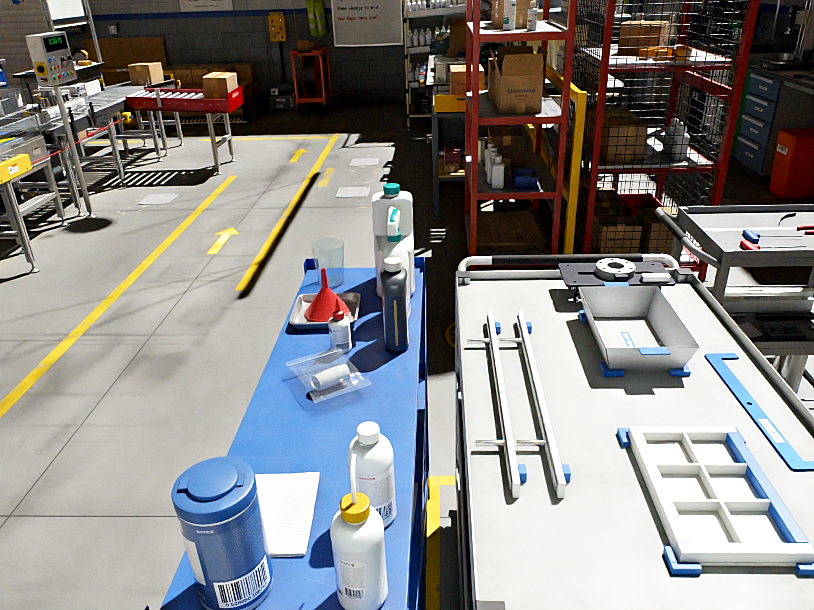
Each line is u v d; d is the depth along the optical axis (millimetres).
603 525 1034
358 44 9027
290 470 1171
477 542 1011
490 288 1815
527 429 1255
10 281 4178
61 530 2263
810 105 5178
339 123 8305
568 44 3328
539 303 1725
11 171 4043
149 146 7464
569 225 3769
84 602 1997
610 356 1386
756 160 5497
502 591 930
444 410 2817
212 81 6006
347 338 1512
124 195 5784
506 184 3842
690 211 2430
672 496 1075
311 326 1623
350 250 4478
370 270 1949
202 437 2699
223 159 6829
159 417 2832
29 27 9034
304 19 8920
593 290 1633
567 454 1188
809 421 1237
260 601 920
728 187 5484
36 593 2032
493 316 1668
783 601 902
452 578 2037
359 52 9091
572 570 959
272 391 1395
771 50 6340
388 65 9157
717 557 949
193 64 9061
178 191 5845
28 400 2975
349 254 4415
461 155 5269
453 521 2248
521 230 4203
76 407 2916
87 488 2447
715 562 955
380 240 1728
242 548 861
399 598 925
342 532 843
